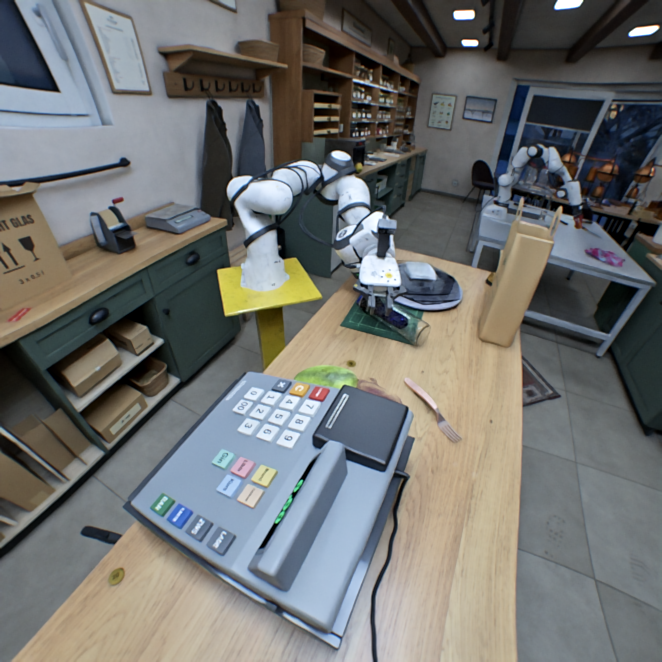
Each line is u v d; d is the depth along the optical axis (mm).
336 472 358
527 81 4479
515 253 730
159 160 1603
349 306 1019
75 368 1187
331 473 342
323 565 310
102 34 1143
